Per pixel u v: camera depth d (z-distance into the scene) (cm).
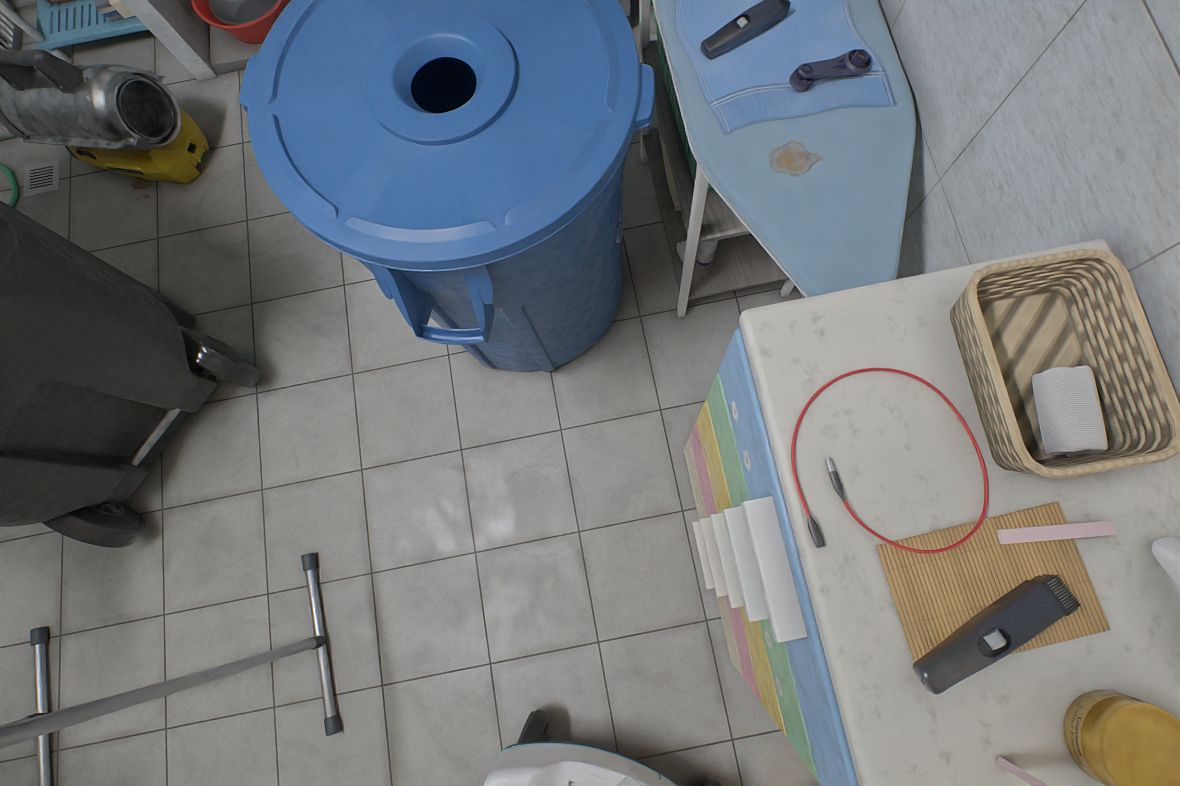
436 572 169.1
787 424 66.5
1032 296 67.9
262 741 161.1
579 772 126.9
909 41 102.7
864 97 101.3
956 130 95.1
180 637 168.2
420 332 118.9
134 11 183.3
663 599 164.8
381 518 173.2
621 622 163.9
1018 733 58.6
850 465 65.2
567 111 101.8
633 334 182.5
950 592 61.4
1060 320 67.3
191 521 175.5
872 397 66.8
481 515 172.2
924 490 64.3
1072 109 72.9
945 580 61.7
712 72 103.8
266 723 162.1
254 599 169.7
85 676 167.0
